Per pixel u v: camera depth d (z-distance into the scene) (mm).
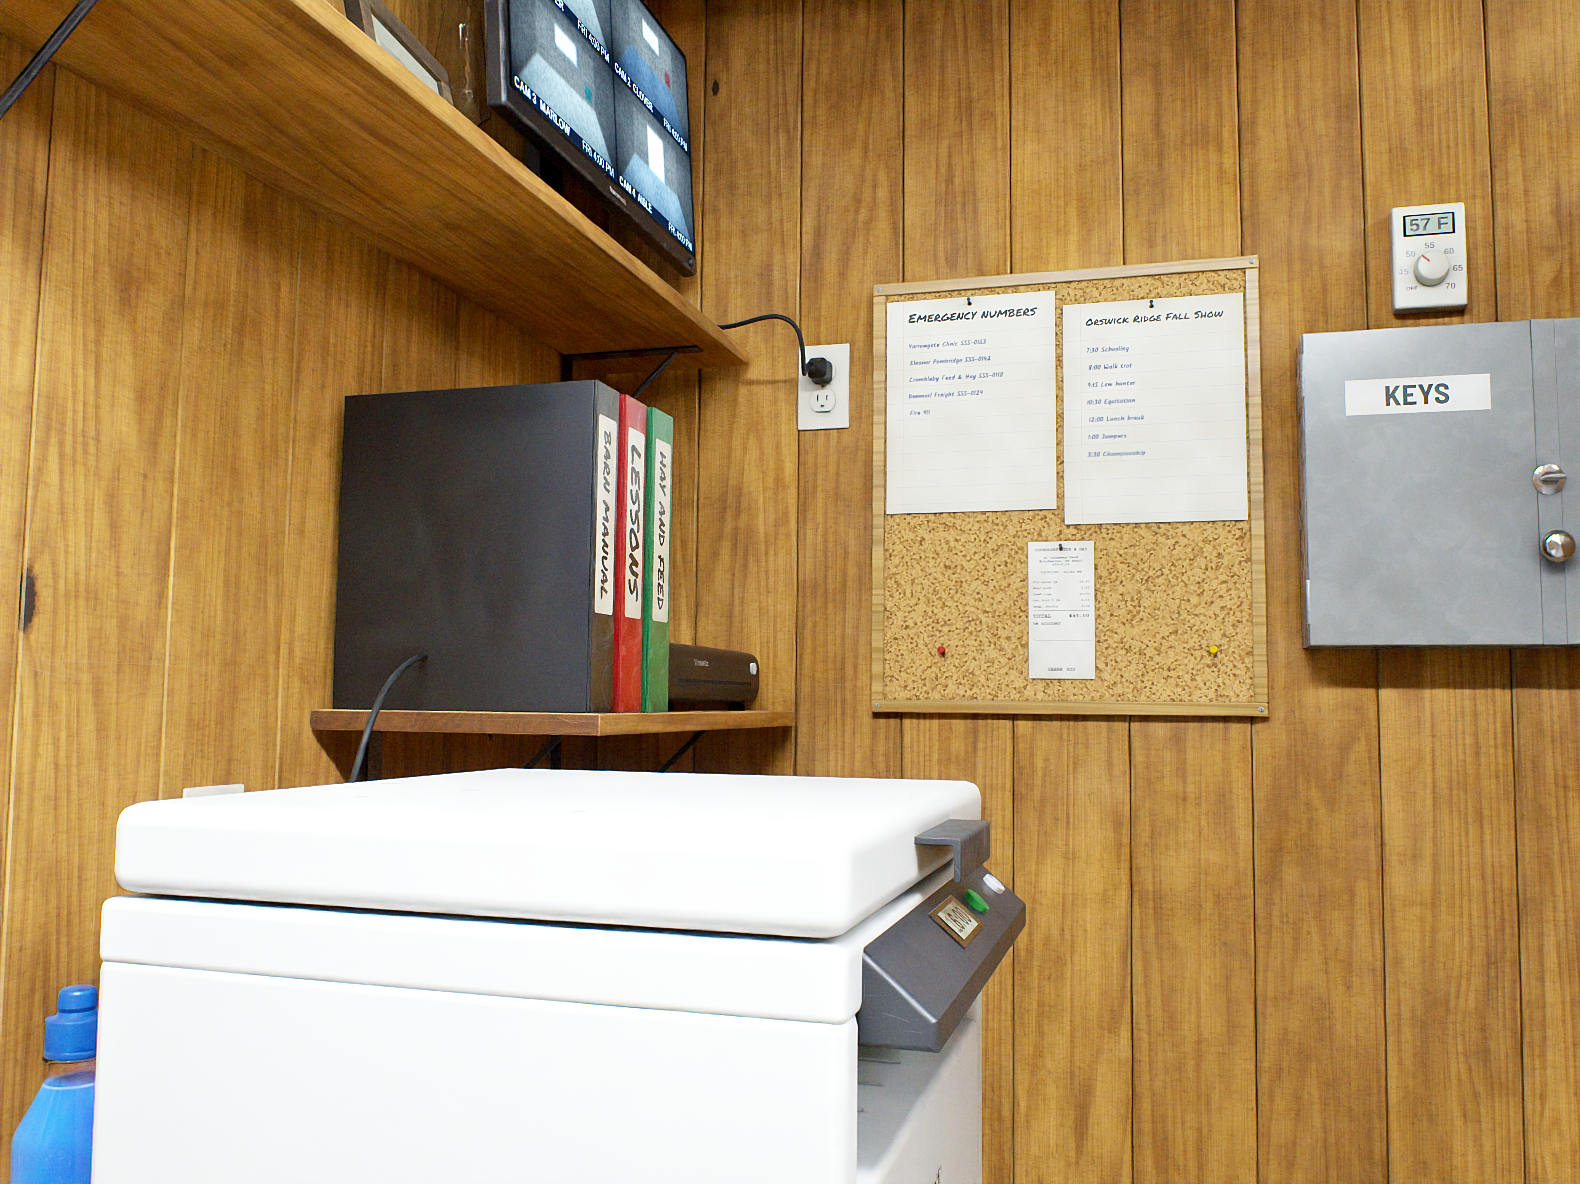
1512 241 1518
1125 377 1616
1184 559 1581
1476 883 1473
